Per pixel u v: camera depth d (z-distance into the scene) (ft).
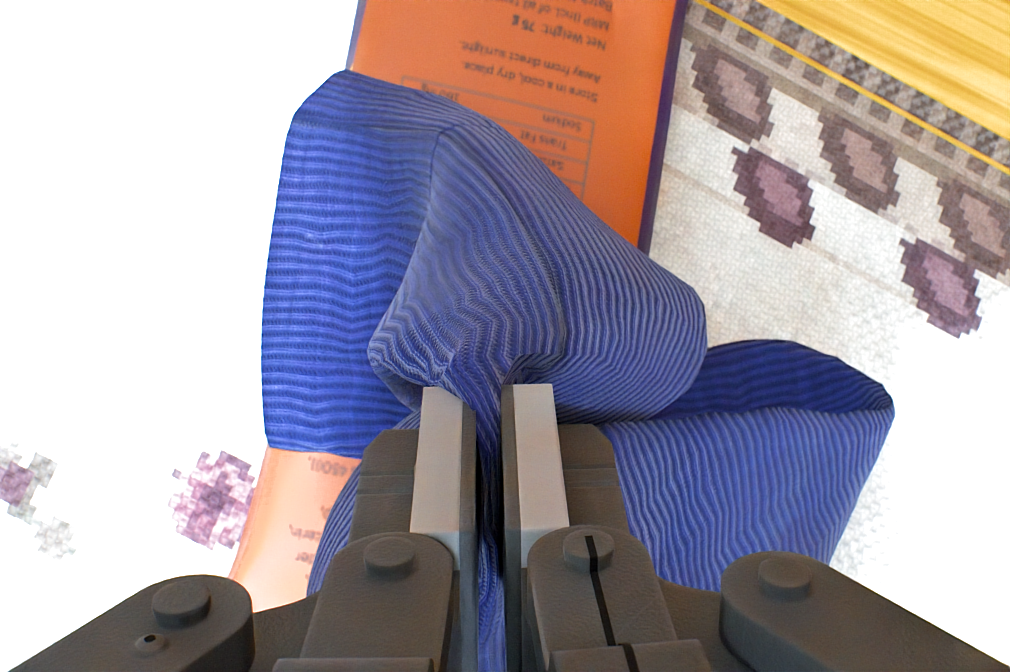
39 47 0.851
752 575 0.391
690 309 0.684
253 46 0.874
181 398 0.831
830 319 0.908
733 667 0.377
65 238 0.835
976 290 0.929
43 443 0.814
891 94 0.942
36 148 0.841
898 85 0.944
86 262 0.835
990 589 0.896
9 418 0.813
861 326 0.911
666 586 0.415
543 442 0.476
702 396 0.873
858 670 0.349
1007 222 0.941
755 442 0.742
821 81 0.935
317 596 0.406
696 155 0.911
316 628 0.361
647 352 0.636
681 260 0.898
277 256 0.772
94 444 0.819
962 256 0.931
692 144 0.912
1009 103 0.961
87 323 0.829
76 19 0.858
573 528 0.414
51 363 0.822
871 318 0.913
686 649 0.328
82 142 0.846
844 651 0.357
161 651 0.350
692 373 0.682
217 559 0.820
